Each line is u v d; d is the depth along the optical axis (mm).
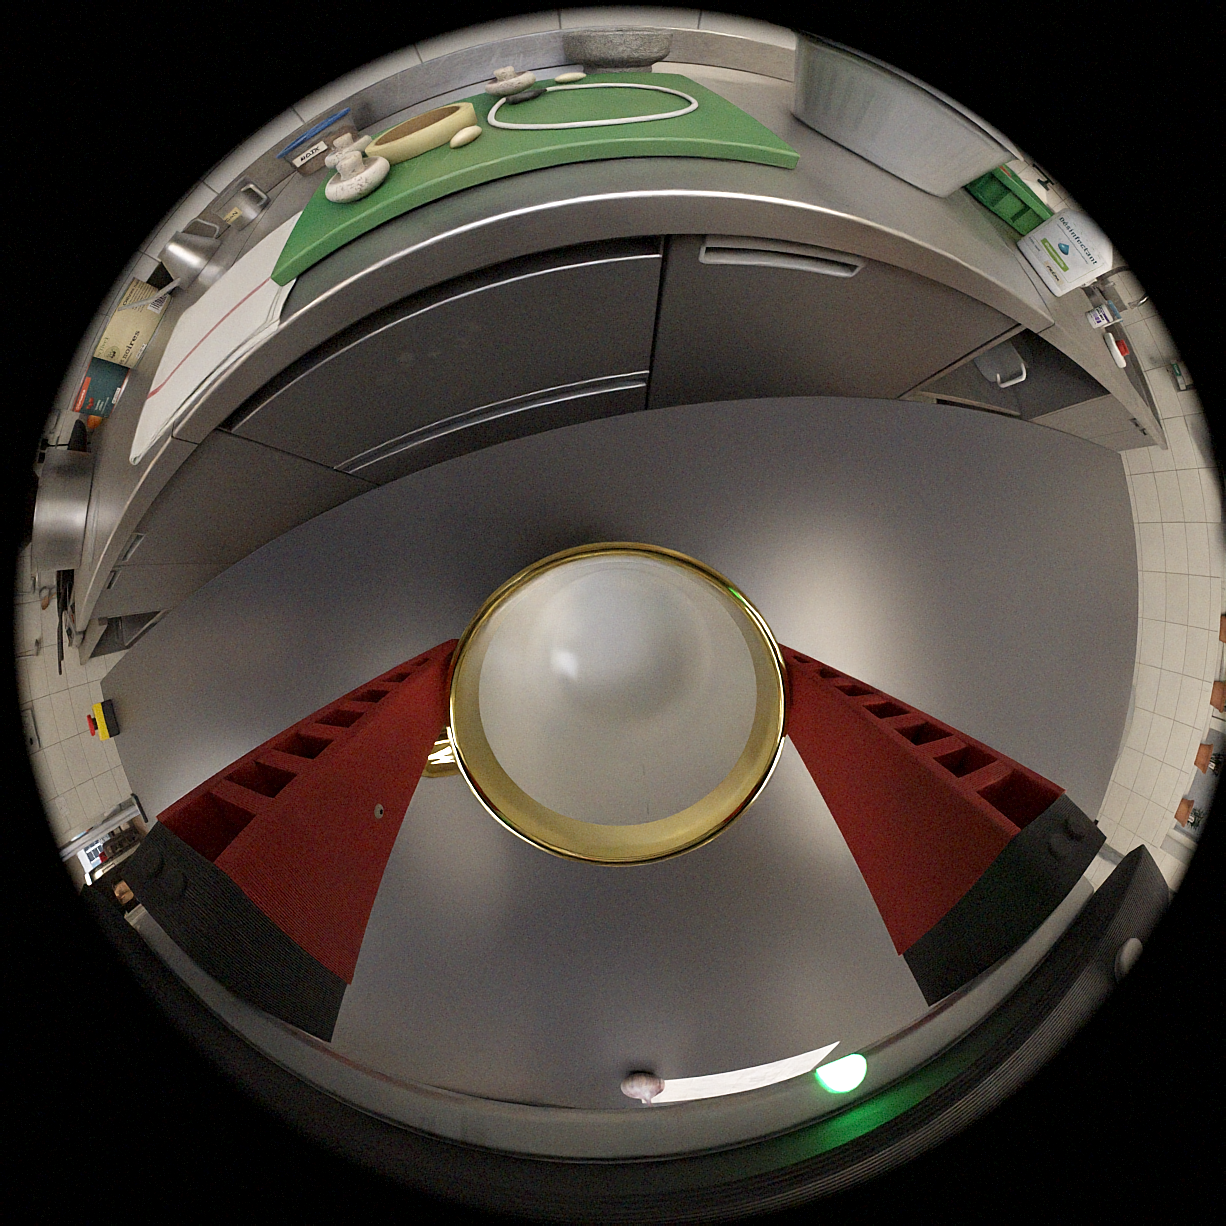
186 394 117
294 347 154
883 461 162
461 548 166
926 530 166
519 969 196
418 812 180
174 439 134
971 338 253
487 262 162
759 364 406
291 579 166
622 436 161
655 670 166
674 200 130
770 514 165
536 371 358
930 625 171
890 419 159
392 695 61
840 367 405
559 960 194
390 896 189
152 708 177
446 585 168
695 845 85
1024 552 167
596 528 166
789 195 120
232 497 325
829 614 170
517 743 115
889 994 218
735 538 166
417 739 67
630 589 162
